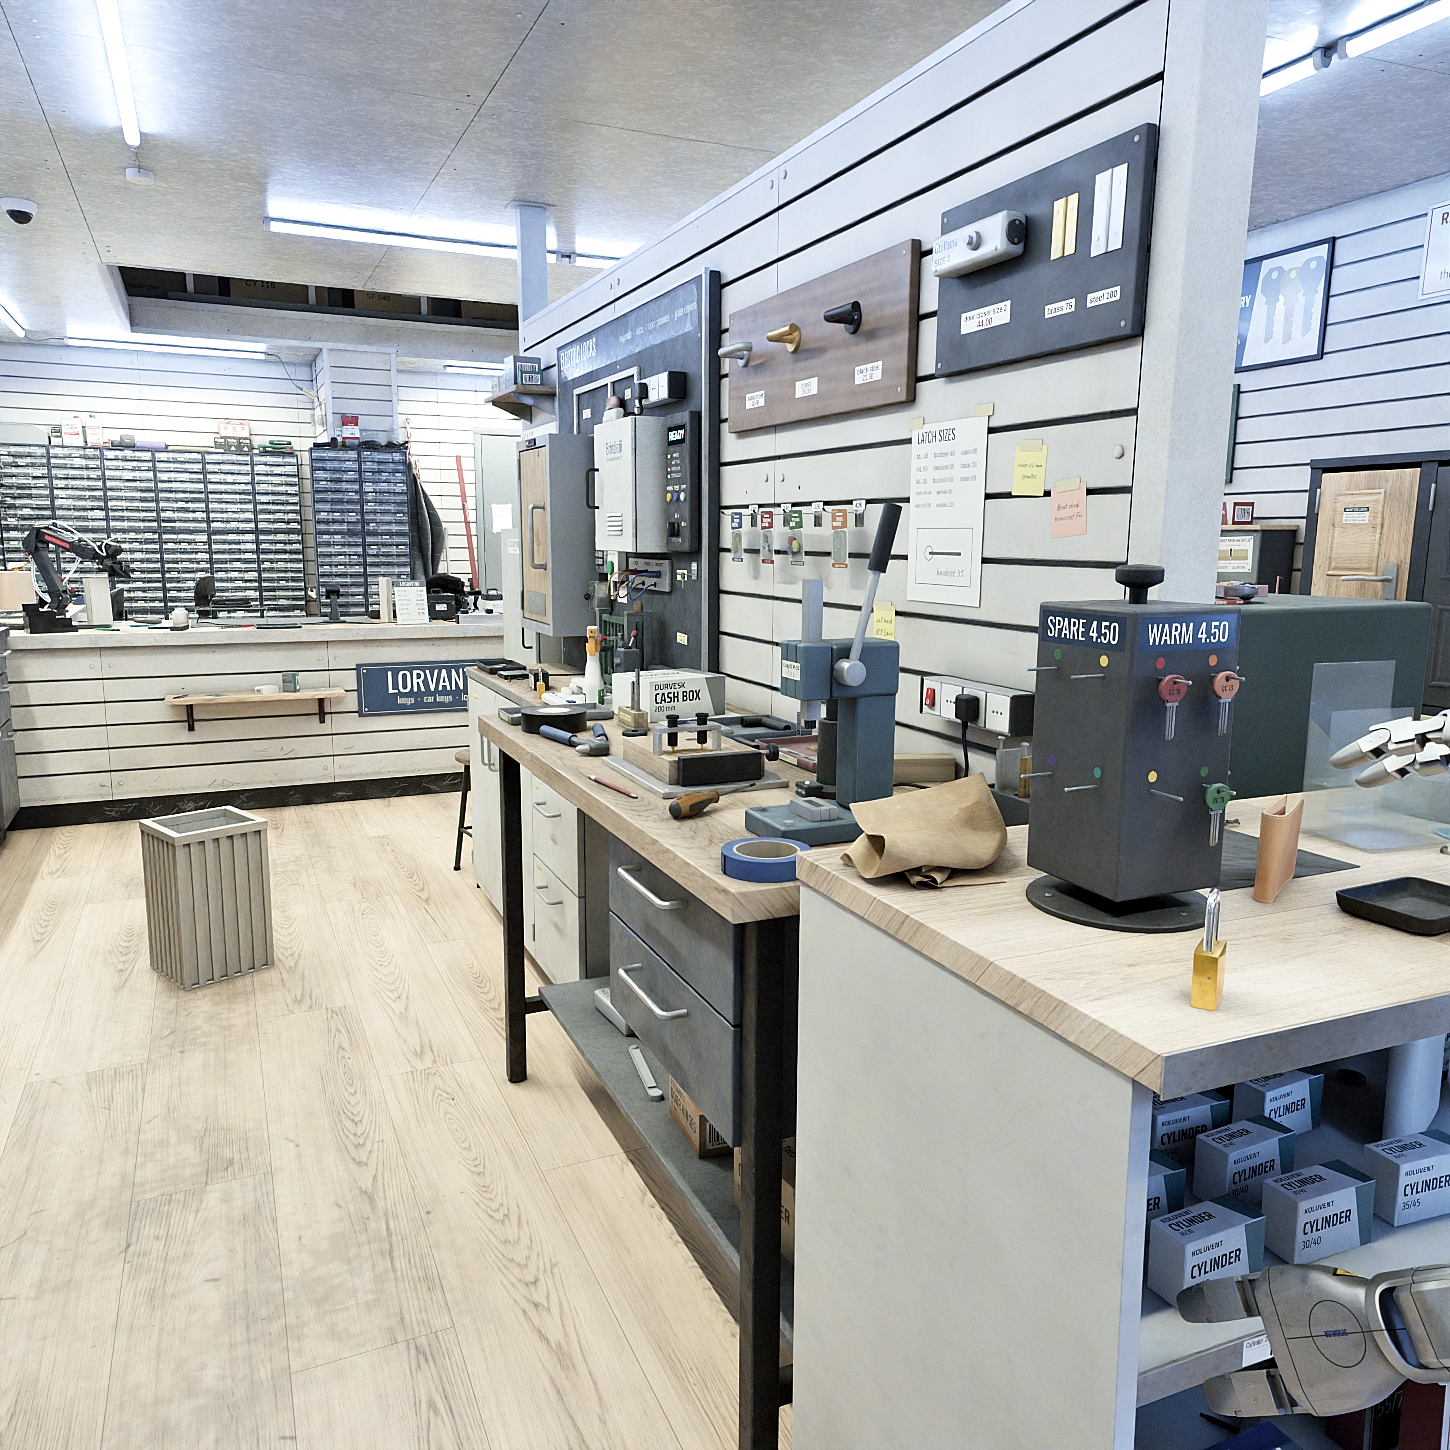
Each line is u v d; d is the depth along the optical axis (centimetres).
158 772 505.3
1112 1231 84.4
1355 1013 85.1
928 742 199.3
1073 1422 90.0
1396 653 180.9
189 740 508.4
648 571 297.5
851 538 219.0
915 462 197.4
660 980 164.5
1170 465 146.7
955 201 183.6
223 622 544.9
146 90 321.1
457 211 433.1
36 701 482.8
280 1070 273.0
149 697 499.4
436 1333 184.9
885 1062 112.3
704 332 265.6
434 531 810.7
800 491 236.6
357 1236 209.7
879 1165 114.6
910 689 203.5
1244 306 463.4
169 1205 219.7
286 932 365.3
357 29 279.1
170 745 505.7
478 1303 191.8
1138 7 147.4
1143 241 146.9
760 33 278.1
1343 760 111.1
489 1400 171.1
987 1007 96.4
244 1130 246.3
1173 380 145.0
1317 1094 126.3
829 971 121.6
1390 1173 109.7
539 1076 269.7
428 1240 208.4
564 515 342.2
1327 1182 105.5
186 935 317.7
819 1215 127.4
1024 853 126.2
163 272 733.8
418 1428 166.0
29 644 475.7
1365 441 420.4
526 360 394.7
